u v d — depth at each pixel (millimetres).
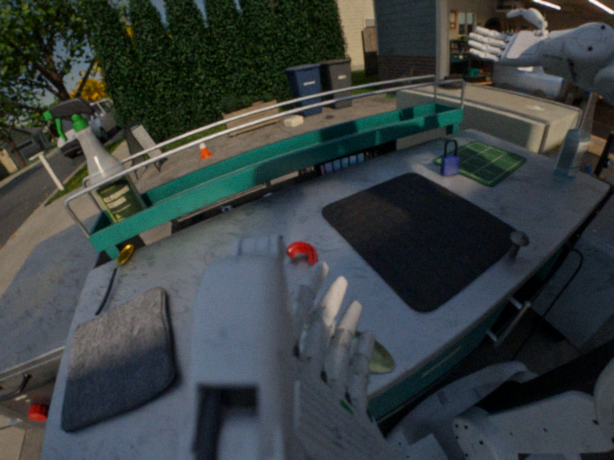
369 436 79
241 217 538
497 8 5194
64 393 256
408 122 655
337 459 55
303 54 5569
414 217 441
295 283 376
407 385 399
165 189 590
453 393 655
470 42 435
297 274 389
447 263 349
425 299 311
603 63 229
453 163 519
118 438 213
